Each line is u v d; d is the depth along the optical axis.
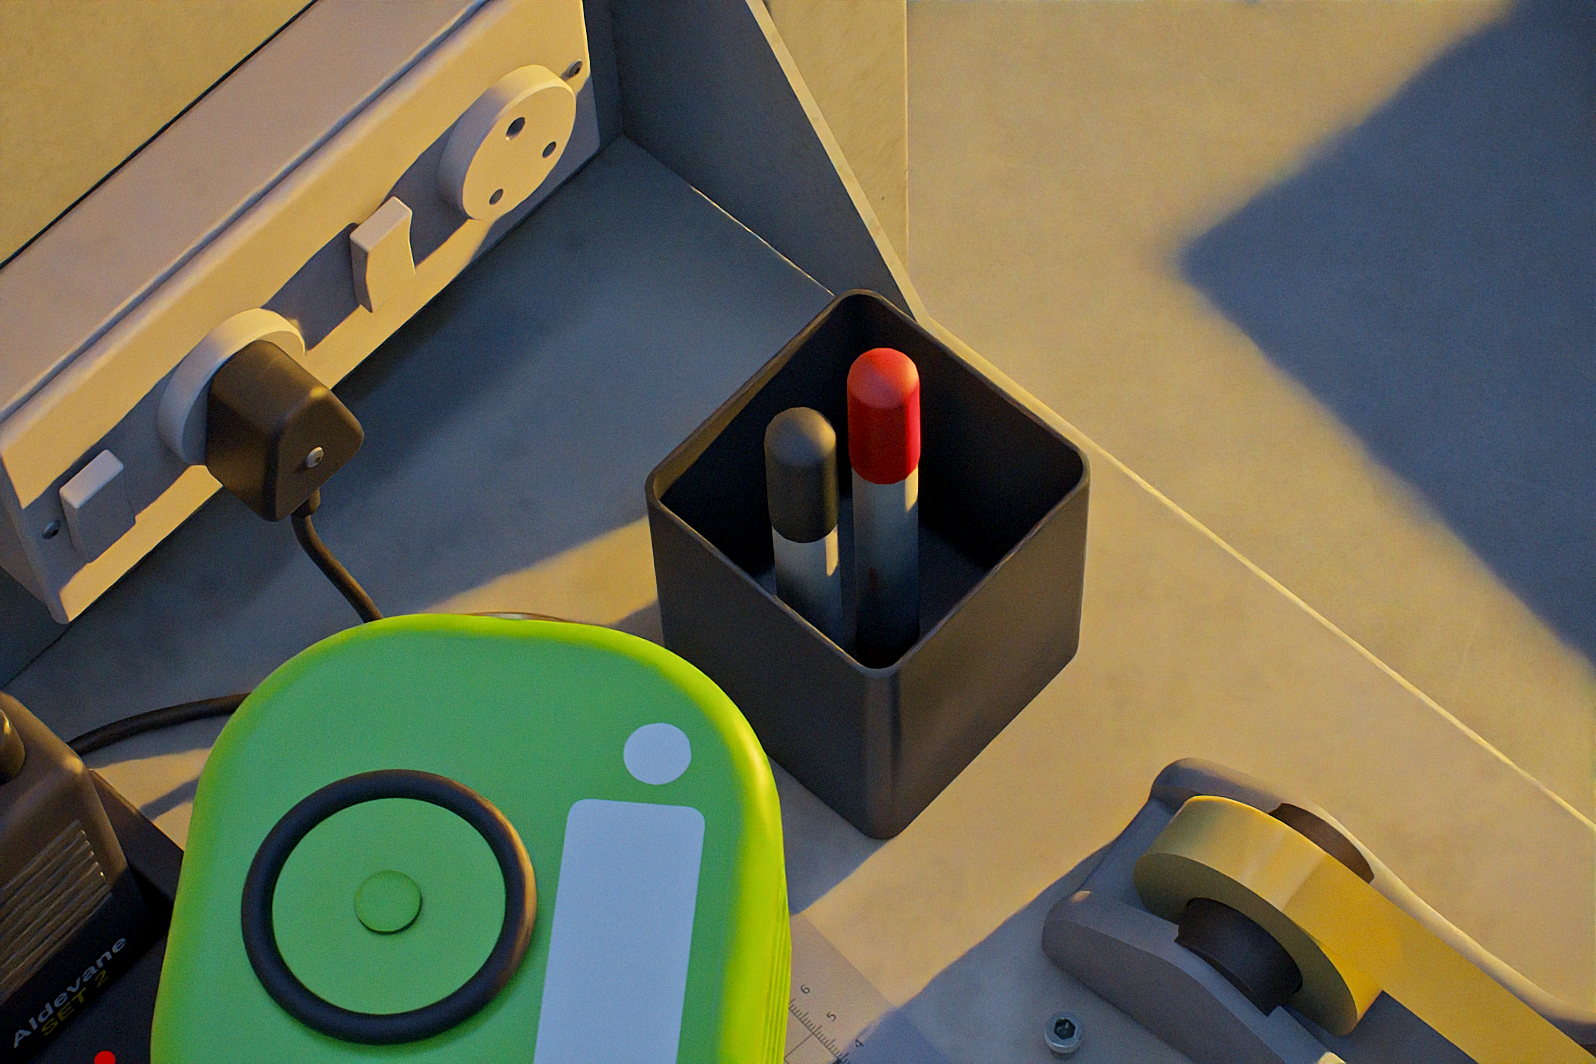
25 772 0.904
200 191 0.941
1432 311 2.039
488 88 0.980
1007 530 1.039
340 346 1.003
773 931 0.639
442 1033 0.622
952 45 2.127
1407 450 2.000
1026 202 2.078
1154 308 2.045
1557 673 1.938
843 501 1.077
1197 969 0.960
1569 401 2.011
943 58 2.123
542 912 0.631
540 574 1.074
